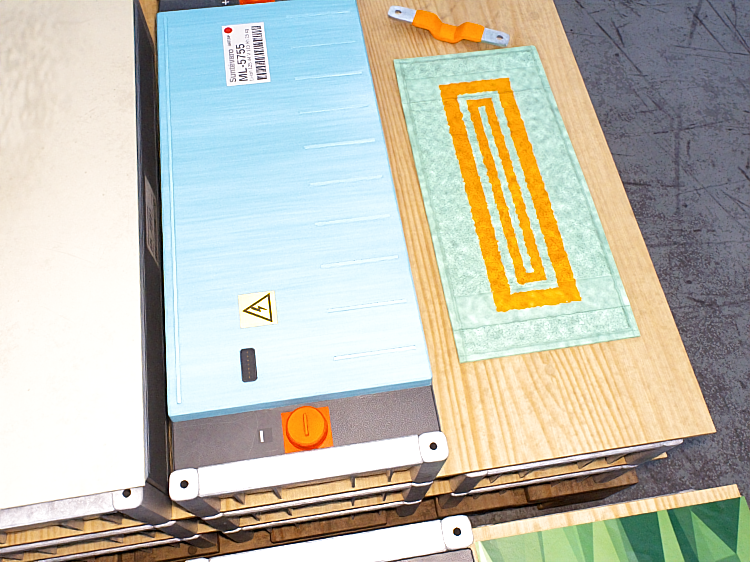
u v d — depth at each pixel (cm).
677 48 140.7
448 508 86.3
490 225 76.7
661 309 73.2
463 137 81.9
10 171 65.5
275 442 57.1
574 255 75.3
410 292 61.5
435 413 58.5
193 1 78.9
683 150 129.4
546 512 100.2
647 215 122.9
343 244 63.5
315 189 66.1
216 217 64.4
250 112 69.9
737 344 112.5
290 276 61.9
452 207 77.6
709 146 130.0
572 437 67.0
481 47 88.9
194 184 66.0
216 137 68.5
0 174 65.4
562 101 85.3
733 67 138.8
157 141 80.8
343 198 65.7
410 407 58.7
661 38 141.8
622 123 131.9
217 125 69.1
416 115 83.2
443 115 83.3
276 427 57.7
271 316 60.2
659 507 64.3
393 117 83.6
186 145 68.0
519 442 66.6
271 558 52.4
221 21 75.3
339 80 72.1
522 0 92.8
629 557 62.2
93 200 64.3
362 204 65.5
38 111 68.7
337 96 71.1
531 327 71.5
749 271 118.5
